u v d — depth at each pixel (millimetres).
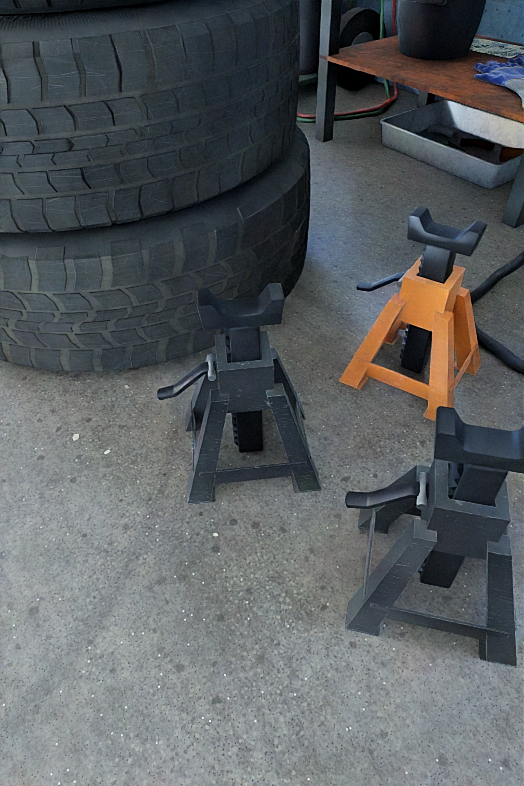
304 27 1842
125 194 707
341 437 831
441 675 591
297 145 992
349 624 621
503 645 580
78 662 607
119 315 829
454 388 856
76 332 845
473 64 1411
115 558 696
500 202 1362
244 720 564
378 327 835
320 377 926
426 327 813
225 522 730
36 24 599
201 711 570
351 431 839
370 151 1605
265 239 891
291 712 568
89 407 886
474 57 1457
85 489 772
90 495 764
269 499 754
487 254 1192
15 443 835
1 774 534
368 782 524
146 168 695
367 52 1512
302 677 592
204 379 742
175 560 692
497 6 1610
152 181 713
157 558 694
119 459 809
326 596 655
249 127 765
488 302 1067
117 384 923
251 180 874
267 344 680
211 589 664
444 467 541
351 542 705
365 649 611
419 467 591
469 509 506
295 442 713
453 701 572
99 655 612
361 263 1176
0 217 704
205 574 678
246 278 902
